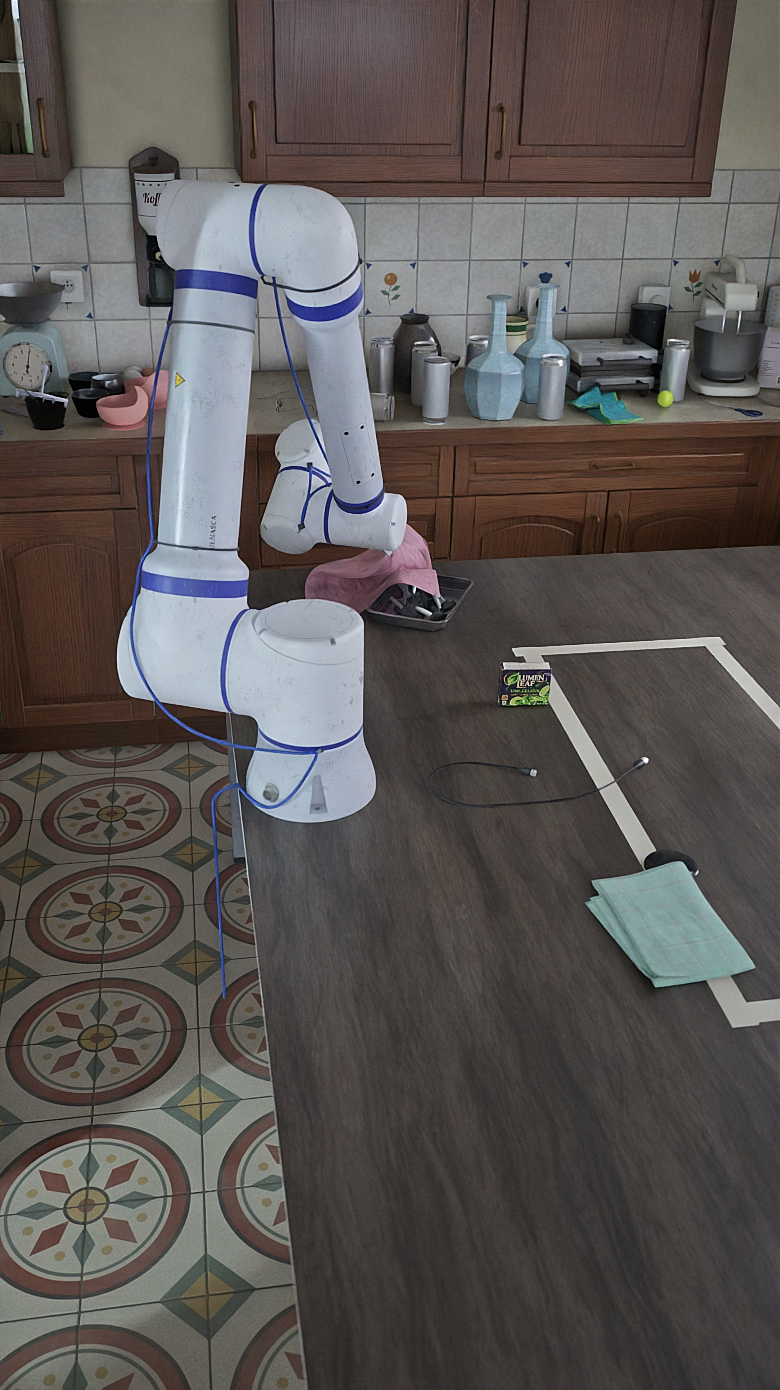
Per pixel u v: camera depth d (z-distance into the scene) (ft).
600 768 6.401
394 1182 4.080
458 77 9.551
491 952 5.108
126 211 10.615
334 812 5.923
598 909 5.350
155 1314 6.287
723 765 6.451
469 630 7.848
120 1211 6.829
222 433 5.668
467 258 11.262
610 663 7.472
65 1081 7.660
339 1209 3.983
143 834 10.010
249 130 9.464
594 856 5.717
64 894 9.303
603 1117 4.341
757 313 11.950
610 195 10.138
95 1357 6.079
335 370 6.001
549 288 10.232
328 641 5.566
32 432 9.653
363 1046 4.623
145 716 10.845
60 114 9.566
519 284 11.457
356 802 5.983
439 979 4.957
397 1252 3.847
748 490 10.716
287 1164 4.137
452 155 9.817
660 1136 4.271
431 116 9.629
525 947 5.140
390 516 6.861
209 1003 8.294
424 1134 4.260
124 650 5.839
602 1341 3.597
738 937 5.221
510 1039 4.669
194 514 5.712
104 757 11.050
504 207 11.097
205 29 10.064
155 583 5.762
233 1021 8.148
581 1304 3.701
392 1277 3.769
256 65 9.258
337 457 6.497
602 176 10.043
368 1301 3.697
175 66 10.158
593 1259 3.837
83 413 9.960
